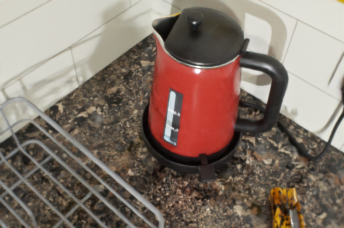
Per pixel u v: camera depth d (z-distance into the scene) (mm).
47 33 612
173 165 628
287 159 668
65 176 622
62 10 613
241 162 659
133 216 587
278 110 576
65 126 684
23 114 662
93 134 676
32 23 578
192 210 598
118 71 776
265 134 699
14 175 618
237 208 605
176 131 586
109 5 696
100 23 702
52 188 608
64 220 553
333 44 575
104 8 690
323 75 619
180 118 566
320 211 611
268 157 668
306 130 711
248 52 529
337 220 603
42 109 695
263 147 681
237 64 526
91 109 711
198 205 604
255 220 594
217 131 591
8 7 532
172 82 531
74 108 710
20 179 592
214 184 629
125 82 758
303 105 684
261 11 627
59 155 646
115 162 644
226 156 638
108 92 740
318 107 664
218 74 510
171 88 539
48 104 701
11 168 600
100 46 735
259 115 726
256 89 739
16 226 567
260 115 726
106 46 750
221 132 599
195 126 571
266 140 691
